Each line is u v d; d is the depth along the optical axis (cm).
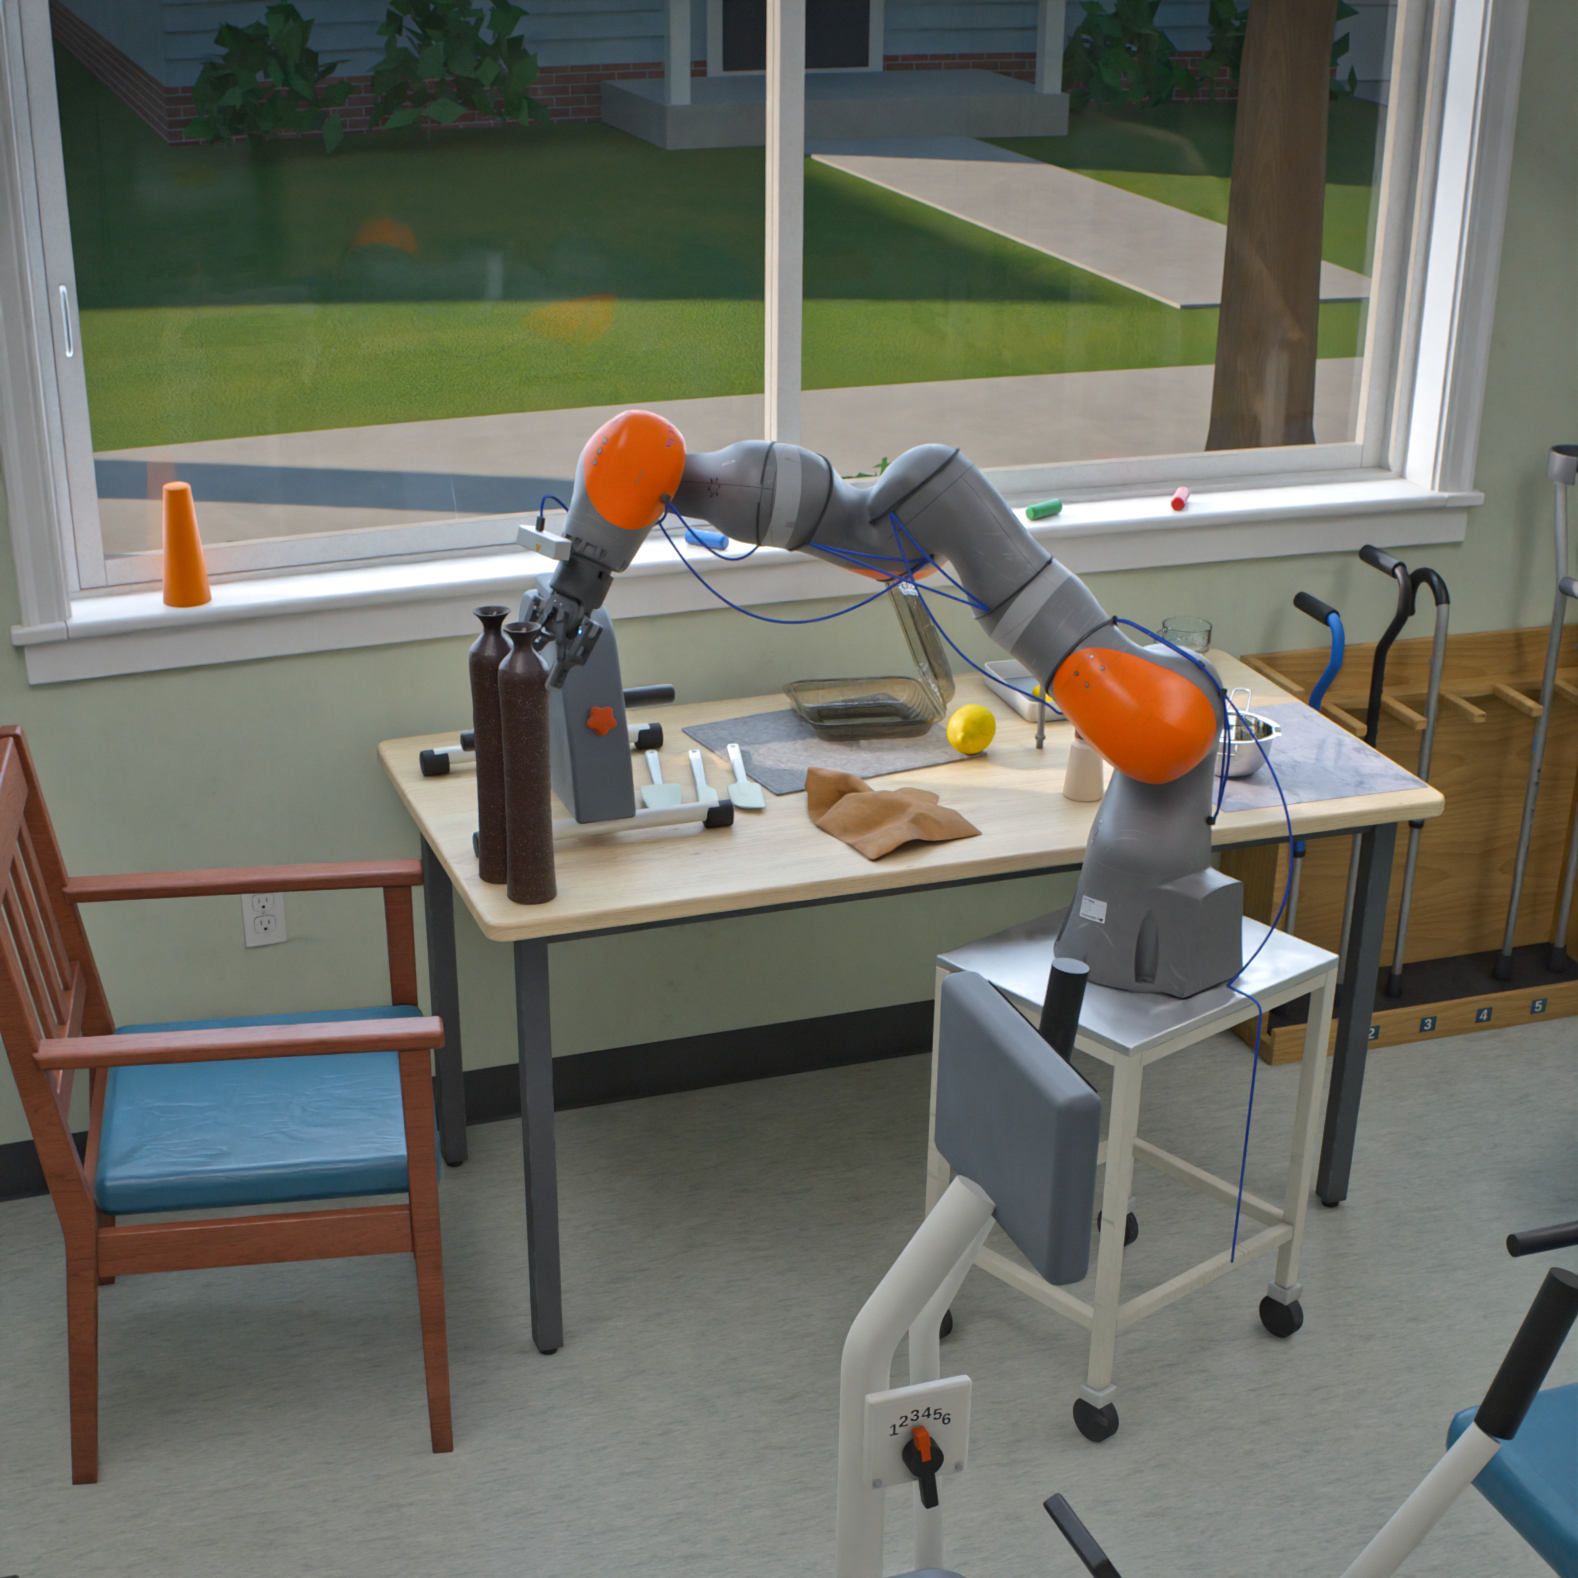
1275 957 358.8
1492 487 452.9
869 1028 466.0
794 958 453.8
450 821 372.7
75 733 390.3
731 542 414.0
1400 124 426.0
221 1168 342.0
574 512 327.9
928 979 465.4
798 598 417.8
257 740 400.8
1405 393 448.2
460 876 355.7
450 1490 357.8
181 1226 340.8
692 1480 360.2
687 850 363.7
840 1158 438.3
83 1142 424.9
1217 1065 468.6
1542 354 442.5
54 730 388.9
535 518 408.5
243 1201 343.5
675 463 325.3
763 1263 409.3
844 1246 413.9
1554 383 446.3
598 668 358.5
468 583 396.1
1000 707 415.8
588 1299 400.0
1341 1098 413.4
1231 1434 370.1
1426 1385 380.9
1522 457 451.8
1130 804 345.6
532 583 399.5
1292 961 357.7
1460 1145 443.7
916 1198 427.0
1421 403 446.2
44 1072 324.5
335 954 423.8
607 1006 446.0
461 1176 432.4
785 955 452.8
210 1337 390.1
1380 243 437.3
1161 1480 360.6
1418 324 442.1
